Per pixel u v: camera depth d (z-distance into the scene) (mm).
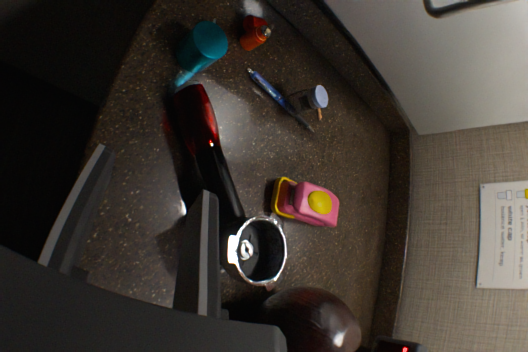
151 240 216
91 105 835
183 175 245
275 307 248
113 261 188
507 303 359
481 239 440
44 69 605
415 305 496
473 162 500
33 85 699
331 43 409
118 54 535
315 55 427
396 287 524
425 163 586
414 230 558
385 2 218
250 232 252
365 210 516
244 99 307
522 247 371
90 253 174
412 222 567
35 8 361
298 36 397
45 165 741
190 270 94
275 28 358
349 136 487
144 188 216
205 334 61
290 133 363
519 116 306
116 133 199
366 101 549
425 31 236
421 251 530
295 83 380
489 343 354
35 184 708
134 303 55
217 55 235
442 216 520
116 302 52
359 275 487
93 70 608
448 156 548
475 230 458
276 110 346
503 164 447
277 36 359
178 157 242
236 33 303
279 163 343
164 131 233
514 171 425
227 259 203
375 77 470
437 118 385
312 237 383
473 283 425
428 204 552
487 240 430
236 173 292
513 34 190
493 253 412
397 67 303
